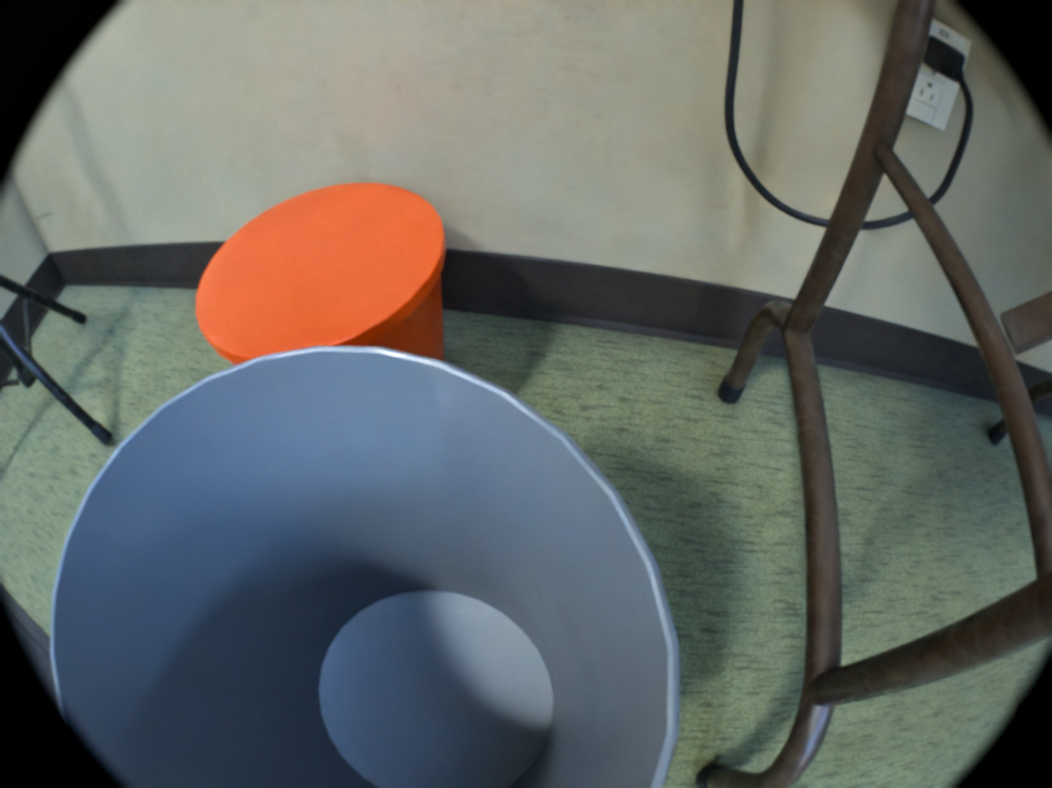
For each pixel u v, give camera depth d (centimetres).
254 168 54.5
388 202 46.7
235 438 25.3
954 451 57.5
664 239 56.2
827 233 33.4
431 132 49.3
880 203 44.9
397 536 38.3
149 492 21.9
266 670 33.2
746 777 28.5
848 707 39.4
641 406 61.7
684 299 62.5
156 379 63.1
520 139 48.9
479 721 40.6
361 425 27.5
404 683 42.5
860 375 65.2
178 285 74.3
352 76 44.0
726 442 58.8
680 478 56.1
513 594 39.8
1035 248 39.8
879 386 64.1
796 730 24.1
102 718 13.7
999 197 37.5
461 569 42.0
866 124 25.7
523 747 39.2
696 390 63.1
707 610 47.3
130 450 20.1
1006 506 51.5
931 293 51.9
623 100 43.5
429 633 45.6
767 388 63.5
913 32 18.1
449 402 24.3
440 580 45.6
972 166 36.4
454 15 38.0
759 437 59.2
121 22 33.4
